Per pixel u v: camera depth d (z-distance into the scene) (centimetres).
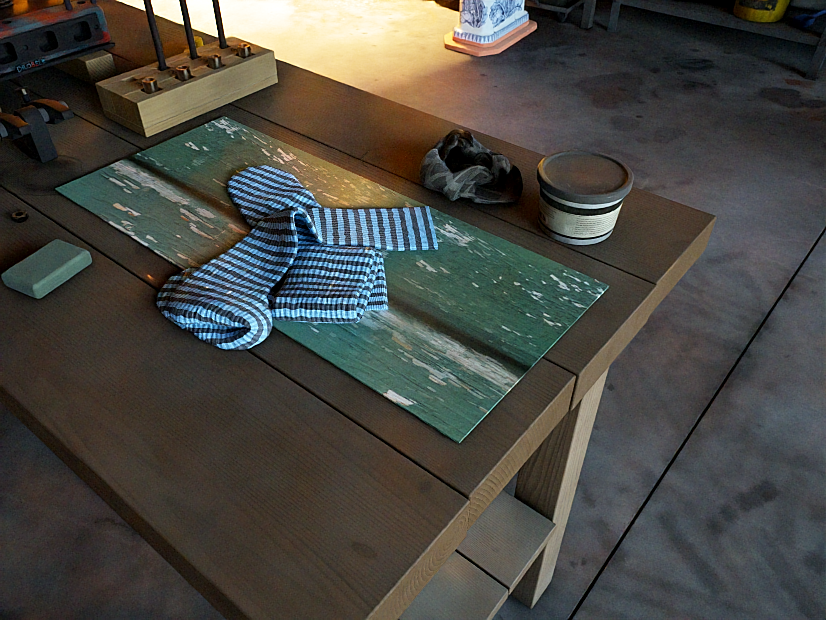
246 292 61.0
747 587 126.4
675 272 68.9
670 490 141.7
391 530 45.3
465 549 99.7
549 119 268.7
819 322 180.4
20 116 78.1
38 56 92.1
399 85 292.5
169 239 69.6
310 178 78.6
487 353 57.4
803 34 290.1
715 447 150.0
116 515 137.2
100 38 97.4
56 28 92.4
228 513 46.3
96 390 54.6
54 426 51.9
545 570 117.4
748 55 316.5
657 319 181.1
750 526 135.7
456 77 298.9
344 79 297.1
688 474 144.7
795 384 164.0
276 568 43.4
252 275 64.0
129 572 128.3
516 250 68.3
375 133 87.5
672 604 123.9
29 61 91.7
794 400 160.2
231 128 87.8
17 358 57.2
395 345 58.1
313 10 363.3
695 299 187.3
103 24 97.2
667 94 285.6
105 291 63.8
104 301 62.7
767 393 161.8
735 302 186.4
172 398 53.9
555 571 128.4
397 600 43.7
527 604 122.8
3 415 156.5
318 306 58.9
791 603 124.3
